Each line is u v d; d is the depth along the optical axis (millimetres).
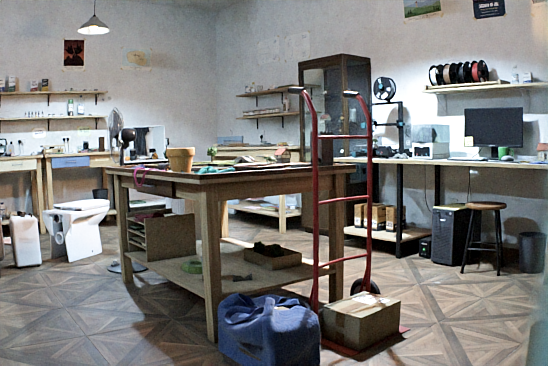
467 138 3423
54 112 5218
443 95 3750
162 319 2360
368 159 2243
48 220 3564
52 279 3014
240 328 1741
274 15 5445
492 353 1770
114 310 2468
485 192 3501
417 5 3849
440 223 3255
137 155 5893
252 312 1802
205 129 6512
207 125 6528
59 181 5308
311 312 1853
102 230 4952
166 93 6120
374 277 3063
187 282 2312
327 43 4789
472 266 3163
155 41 5965
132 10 5725
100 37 5497
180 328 2242
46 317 2284
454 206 3313
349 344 1962
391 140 4239
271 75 5571
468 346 1874
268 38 5568
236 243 3240
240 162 3074
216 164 2993
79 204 3719
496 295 2500
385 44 4189
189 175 2007
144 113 5948
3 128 4837
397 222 3515
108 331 2160
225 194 2090
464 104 3596
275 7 5419
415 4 3865
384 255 3655
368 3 4295
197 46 6351
